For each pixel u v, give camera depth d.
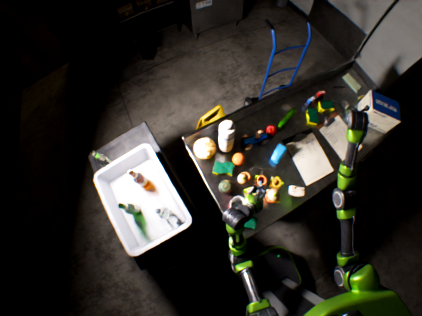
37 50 3.004
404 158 2.209
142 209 1.190
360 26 2.188
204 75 2.623
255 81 2.587
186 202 1.211
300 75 2.633
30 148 2.297
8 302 1.673
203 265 1.864
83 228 1.962
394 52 2.004
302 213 2.026
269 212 1.176
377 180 2.119
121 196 1.216
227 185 1.185
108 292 1.726
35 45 3.059
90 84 2.629
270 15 3.105
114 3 2.205
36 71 2.807
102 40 2.884
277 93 1.337
